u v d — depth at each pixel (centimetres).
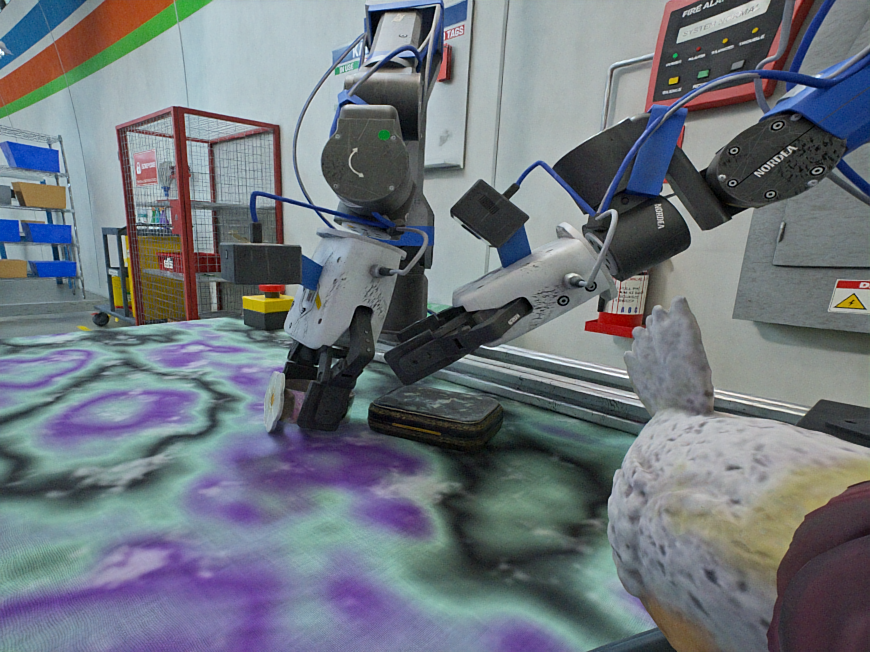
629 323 159.9
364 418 44.2
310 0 265.2
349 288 37.1
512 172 195.8
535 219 191.6
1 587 24.1
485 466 35.8
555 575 24.7
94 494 31.0
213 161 360.9
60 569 24.7
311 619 21.5
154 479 32.9
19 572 24.8
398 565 25.0
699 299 156.5
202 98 363.3
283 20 283.7
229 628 21.0
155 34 397.1
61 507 29.7
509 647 20.4
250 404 47.1
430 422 38.5
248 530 27.6
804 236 124.5
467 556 25.9
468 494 32.0
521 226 35.5
